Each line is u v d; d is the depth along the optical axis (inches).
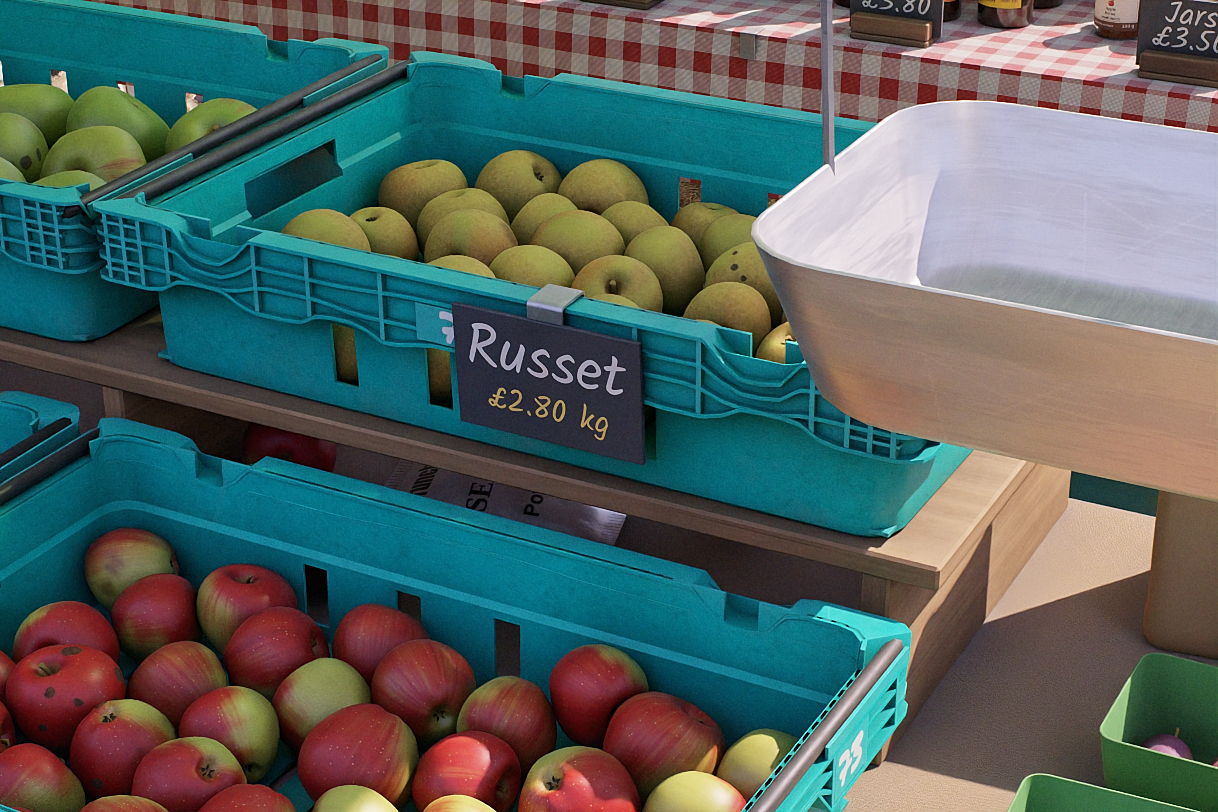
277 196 68.64
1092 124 44.35
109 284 62.20
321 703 52.64
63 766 50.24
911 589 53.18
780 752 49.99
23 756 49.88
